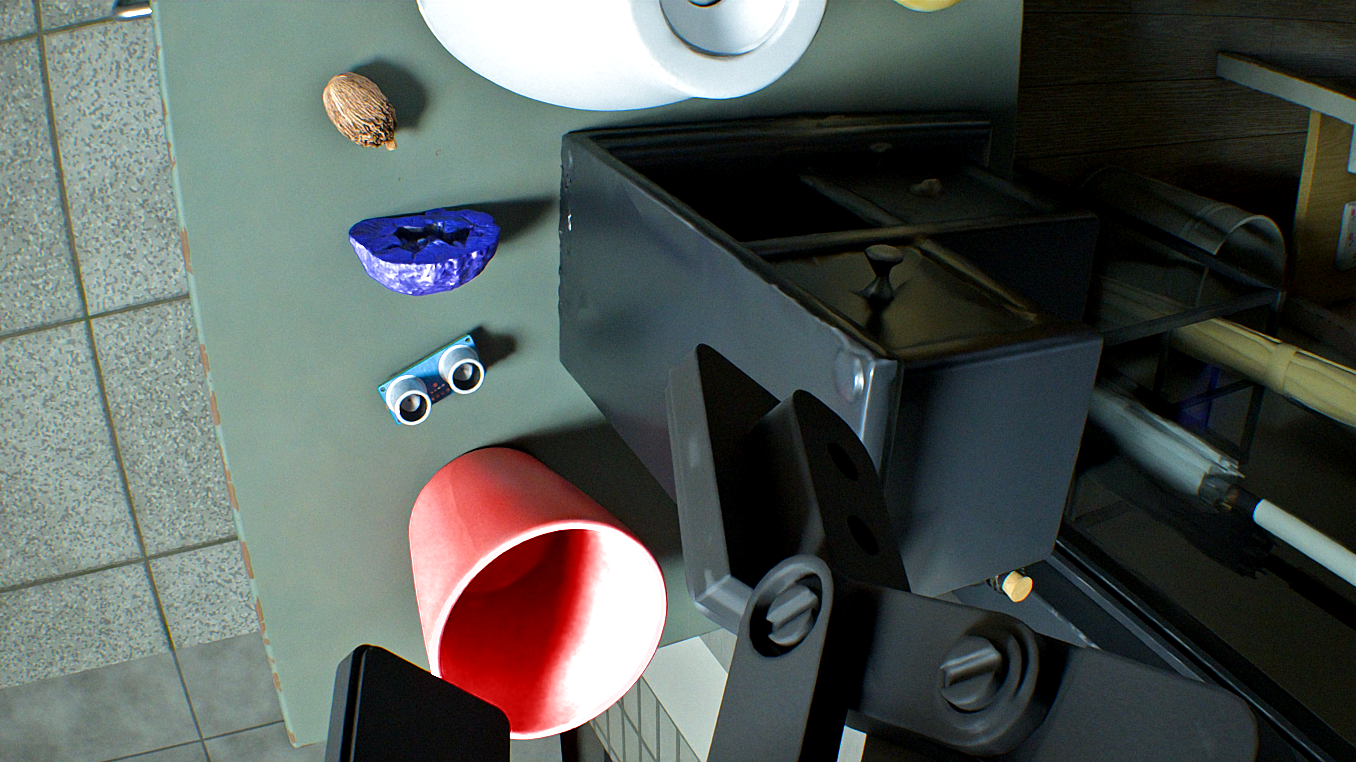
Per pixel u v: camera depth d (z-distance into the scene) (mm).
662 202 398
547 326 515
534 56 348
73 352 1103
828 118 521
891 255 372
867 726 111
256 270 447
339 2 416
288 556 507
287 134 429
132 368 1140
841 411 308
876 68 531
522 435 534
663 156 483
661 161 483
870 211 458
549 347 520
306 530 505
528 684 507
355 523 515
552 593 544
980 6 541
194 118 410
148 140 1052
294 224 446
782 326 331
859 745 776
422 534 490
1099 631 624
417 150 456
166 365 1157
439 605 441
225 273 442
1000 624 94
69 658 1238
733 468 129
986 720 89
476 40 371
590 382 490
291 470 490
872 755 118
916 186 504
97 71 1000
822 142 513
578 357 499
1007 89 570
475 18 360
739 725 104
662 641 626
